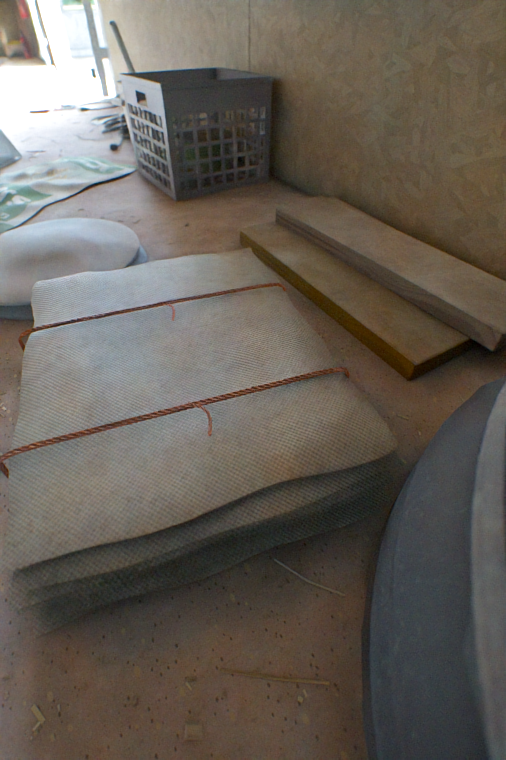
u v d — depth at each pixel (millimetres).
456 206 715
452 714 158
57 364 416
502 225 651
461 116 645
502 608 116
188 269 580
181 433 355
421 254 673
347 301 628
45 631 314
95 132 1727
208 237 890
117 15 1991
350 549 373
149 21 1653
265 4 969
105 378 405
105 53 2366
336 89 868
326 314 665
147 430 358
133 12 1779
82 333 459
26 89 2956
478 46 580
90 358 428
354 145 883
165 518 298
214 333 469
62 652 309
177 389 401
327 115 924
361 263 685
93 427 346
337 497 346
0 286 633
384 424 367
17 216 971
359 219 786
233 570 359
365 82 792
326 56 858
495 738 101
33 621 320
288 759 263
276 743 269
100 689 292
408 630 200
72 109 2202
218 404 385
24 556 279
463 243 729
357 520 388
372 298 635
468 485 231
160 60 1697
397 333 566
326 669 303
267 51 1032
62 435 338
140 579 321
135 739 270
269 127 1080
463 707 157
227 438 349
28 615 328
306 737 272
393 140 785
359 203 936
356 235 728
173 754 264
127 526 295
